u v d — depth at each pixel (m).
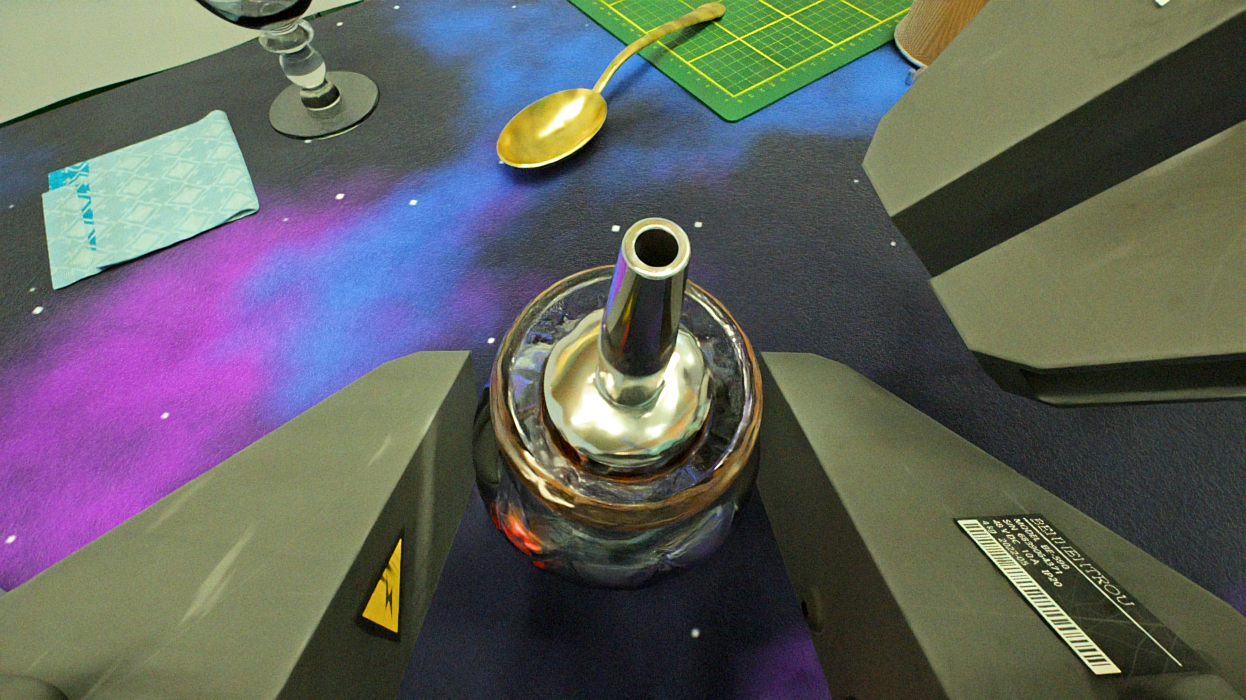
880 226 0.305
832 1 0.424
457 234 0.310
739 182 0.326
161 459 0.244
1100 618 0.052
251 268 0.301
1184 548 0.213
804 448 0.080
